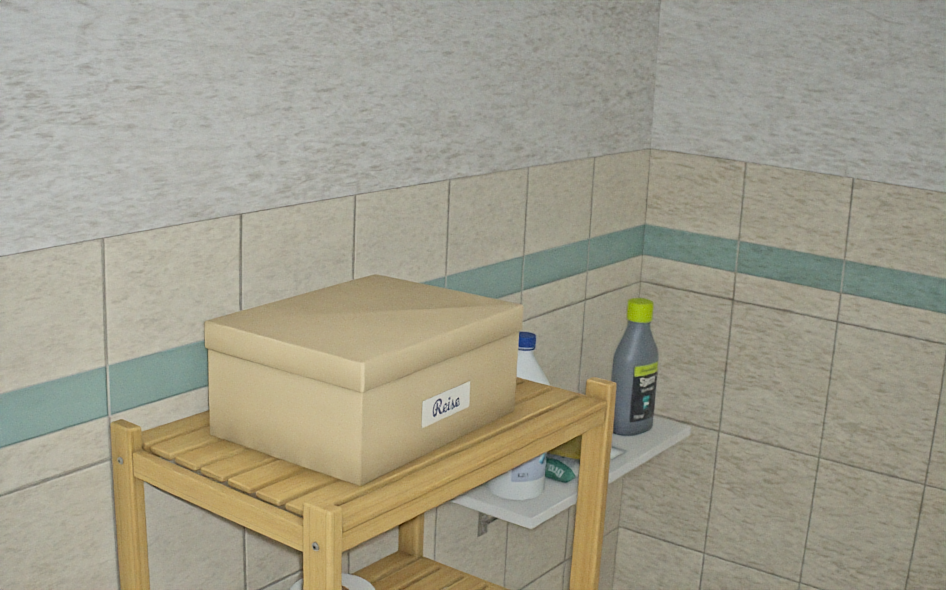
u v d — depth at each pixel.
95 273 1.231
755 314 2.105
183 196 1.311
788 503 2.126
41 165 1.151
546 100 1.866
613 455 1.978
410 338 1.242
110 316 1.258
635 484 2.318
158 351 1.322
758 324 2.105
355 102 1.512
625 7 2.011
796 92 1.986
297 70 1.418
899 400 1.967
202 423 1.334
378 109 1.550
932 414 1.935
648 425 2.110
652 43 2.110
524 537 2.062
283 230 1.450
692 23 2.079
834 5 1.916
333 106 1.481
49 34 1.127
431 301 1.391
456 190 1.719
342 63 1.479
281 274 1.462
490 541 1.973
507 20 1.743
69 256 1.200
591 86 1.967
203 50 1.294
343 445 1.192
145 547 1.291
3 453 1.172
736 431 2.166
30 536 1.216
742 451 2.166
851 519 2.055
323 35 1.442
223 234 1.371
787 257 2.049
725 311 2.140
